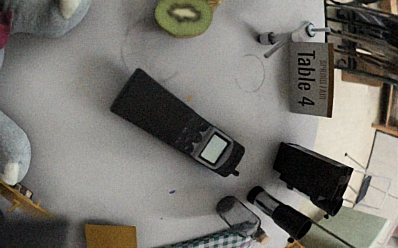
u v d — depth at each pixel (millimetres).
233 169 284
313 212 2052
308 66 312
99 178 238
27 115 181
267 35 268
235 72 287
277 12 295
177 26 200
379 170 2413
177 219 305
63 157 212
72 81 199
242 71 292
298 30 246
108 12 196
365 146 2403
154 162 267
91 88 211
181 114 239
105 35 203
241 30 275
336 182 257
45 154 200
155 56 235
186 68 255
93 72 208
